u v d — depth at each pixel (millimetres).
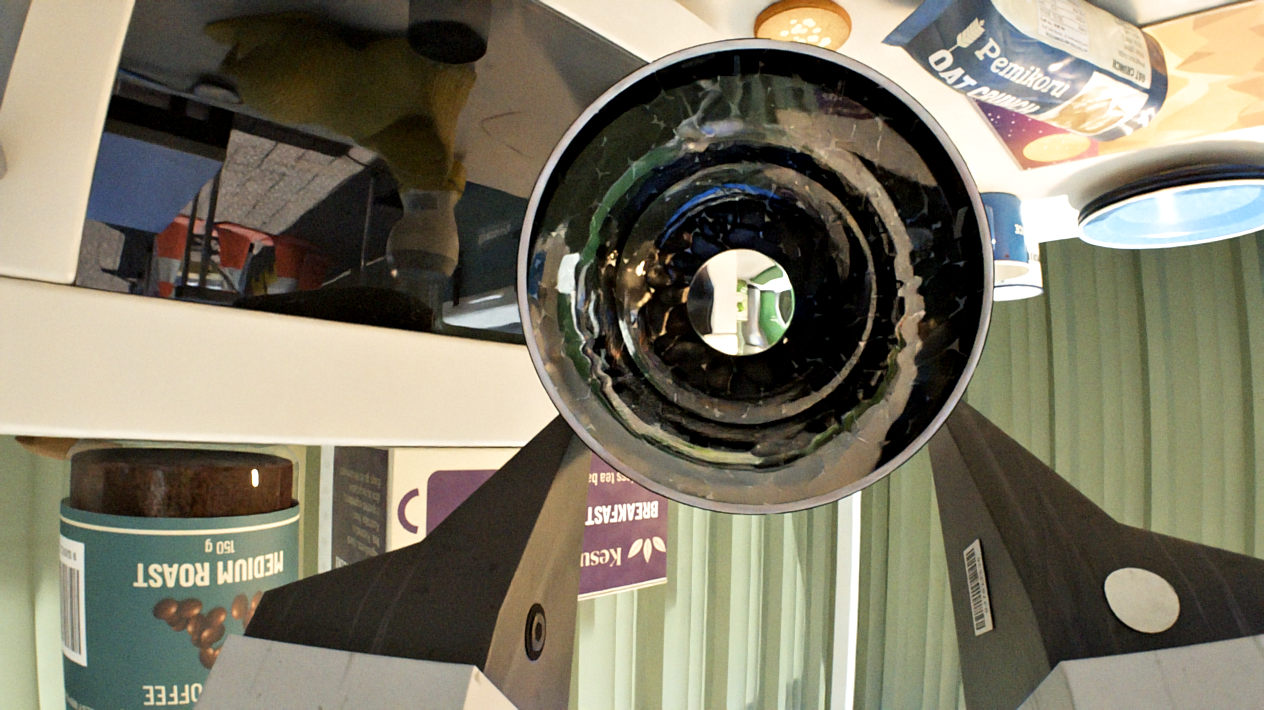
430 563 84
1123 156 509
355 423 195
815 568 1458
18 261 128
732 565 1189
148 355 151
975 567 84
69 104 137
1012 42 287
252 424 171
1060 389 1219
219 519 172
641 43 307
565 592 101
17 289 128
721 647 1171
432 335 218
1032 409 1274
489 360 234
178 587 161
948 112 466
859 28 369
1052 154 517
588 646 918
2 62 99
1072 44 291
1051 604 64
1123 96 312
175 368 156
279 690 67
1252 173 450
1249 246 987
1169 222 624
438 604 77
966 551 89
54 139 134
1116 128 338
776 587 1318
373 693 66
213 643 166
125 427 146
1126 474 1128
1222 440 1011
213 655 166
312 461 666
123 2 145
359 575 83
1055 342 1235
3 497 450
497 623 74
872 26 366
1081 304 1224
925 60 331
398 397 206
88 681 150
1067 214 672
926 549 1403
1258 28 303
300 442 182
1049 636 62
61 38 134
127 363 147
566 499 105
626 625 1011
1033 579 68
